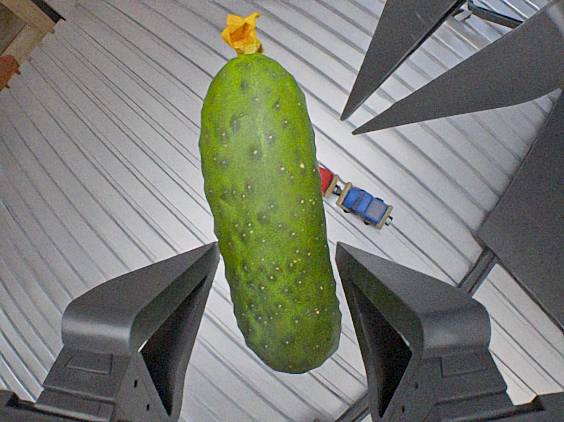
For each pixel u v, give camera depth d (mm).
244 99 112
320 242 124
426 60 439
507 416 55
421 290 84
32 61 526
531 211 374
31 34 790
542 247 367
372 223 389
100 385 61
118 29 496
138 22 494
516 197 379
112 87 496
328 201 430
